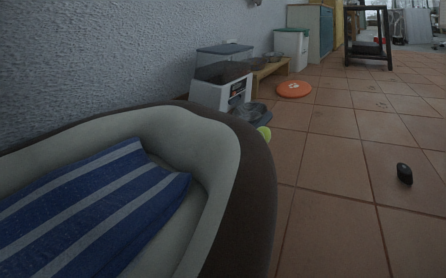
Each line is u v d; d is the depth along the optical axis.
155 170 0.386
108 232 0.270
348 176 0.433
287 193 0.390
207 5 0.879
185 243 0.268
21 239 0.257
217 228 0.250
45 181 0.324
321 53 1.491
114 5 0.556
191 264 0.227
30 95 0.411
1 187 0.303
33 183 0.320
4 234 0.256
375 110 0.746
